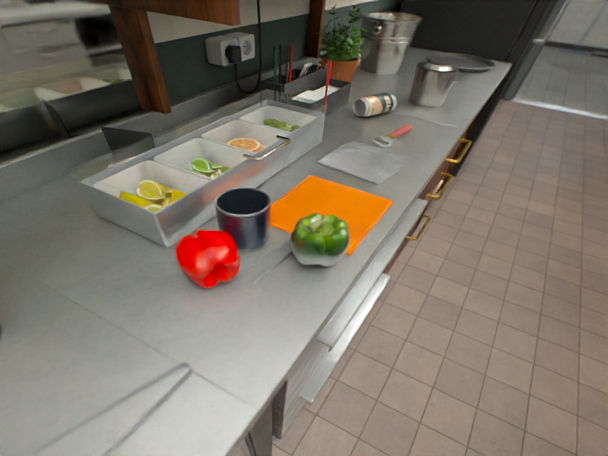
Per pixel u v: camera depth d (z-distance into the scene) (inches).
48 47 22.30
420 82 41.14
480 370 50.92
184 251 17.75
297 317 18.04
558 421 45.90
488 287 63.59
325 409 45.56
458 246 71.95
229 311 18.11
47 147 25.18
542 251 72.09
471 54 64.96
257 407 14.49
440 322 57.09
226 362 15.94
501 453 42.62
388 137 34.65
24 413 13.86
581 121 130.55
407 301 60.12
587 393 49.06
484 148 108.38
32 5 20.62
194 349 16.36
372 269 24.55
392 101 38.60
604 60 211.40
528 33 59.05
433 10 63.10
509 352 53.46
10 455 12.75
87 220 23.11
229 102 38.90
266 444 27.51
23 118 23.03
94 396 14.50
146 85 29.35
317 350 25.97
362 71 53.30
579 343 55.35
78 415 13.90
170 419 13.96
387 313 57.94
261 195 20.85
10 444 13.01
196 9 22.15
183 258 17.64
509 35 60.38
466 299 61.14
